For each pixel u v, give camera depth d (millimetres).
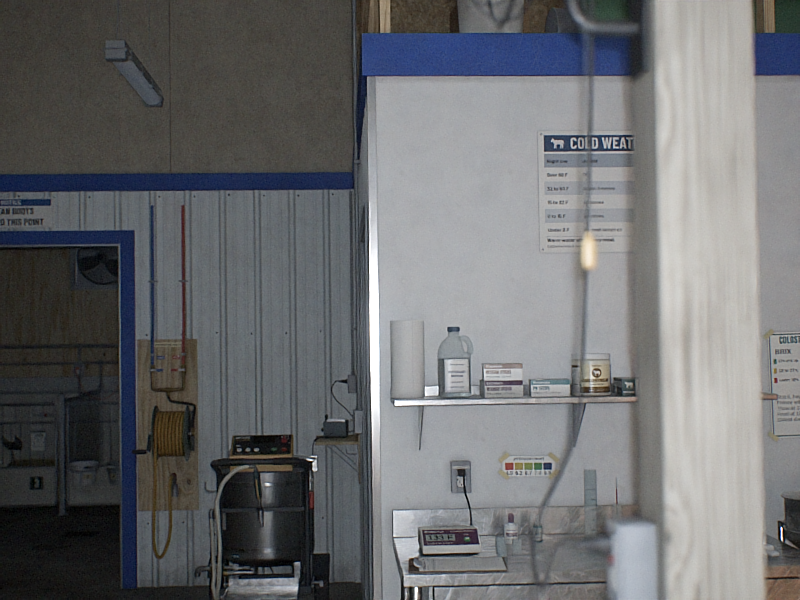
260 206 7768
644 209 1702
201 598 7305
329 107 7798
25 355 12659
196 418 7670
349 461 7752
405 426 4364
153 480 7287
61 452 10861
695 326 1624
